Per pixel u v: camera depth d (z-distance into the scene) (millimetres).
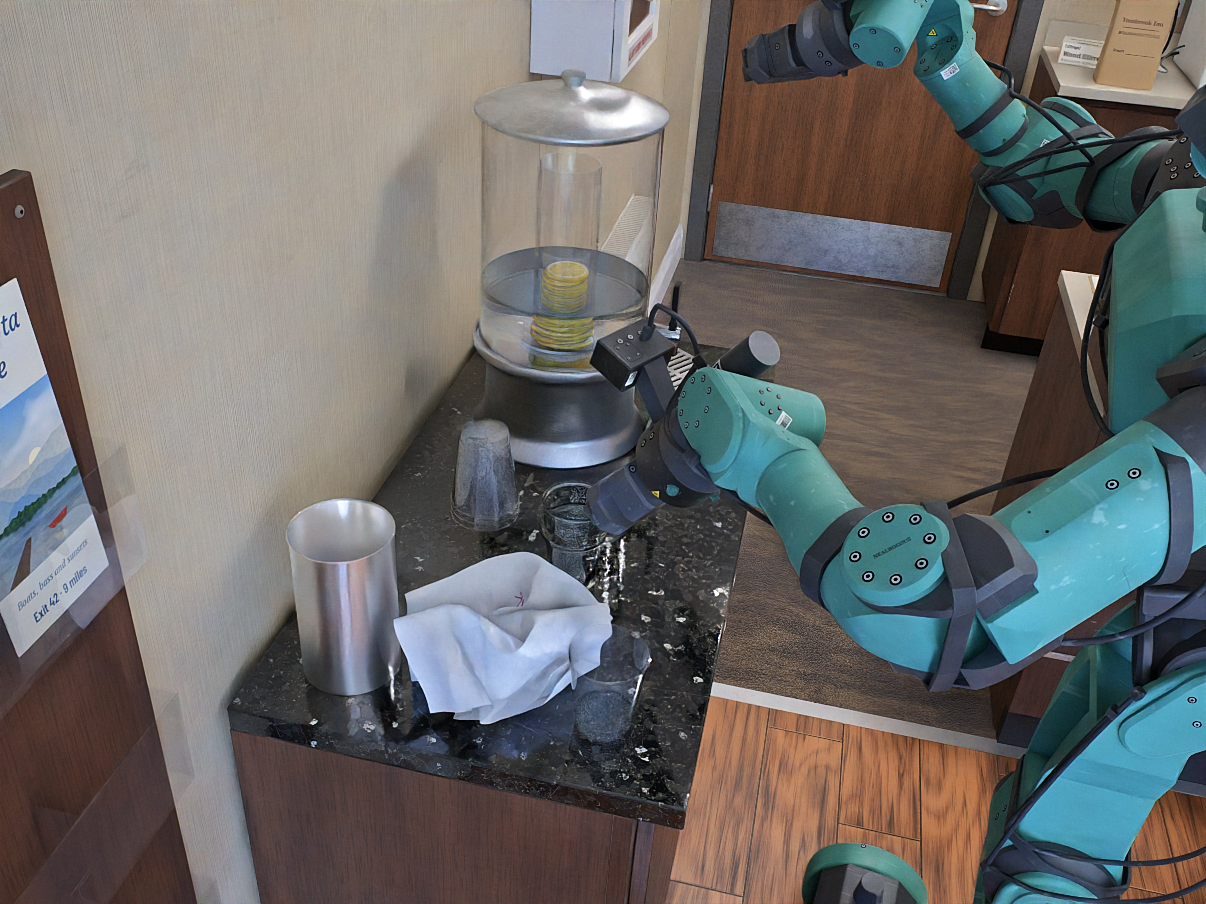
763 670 2411
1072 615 728
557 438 1472
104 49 781
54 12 726
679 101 3608
